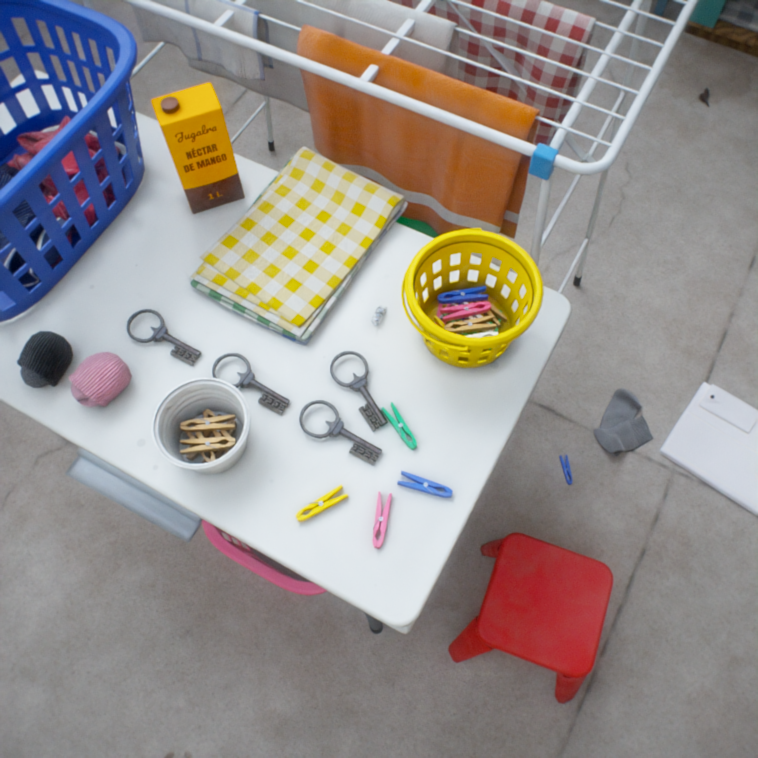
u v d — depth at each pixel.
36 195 0.961
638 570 1.637
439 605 1.608
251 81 1.432
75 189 1.133
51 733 1.497
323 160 1.179
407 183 1.263
